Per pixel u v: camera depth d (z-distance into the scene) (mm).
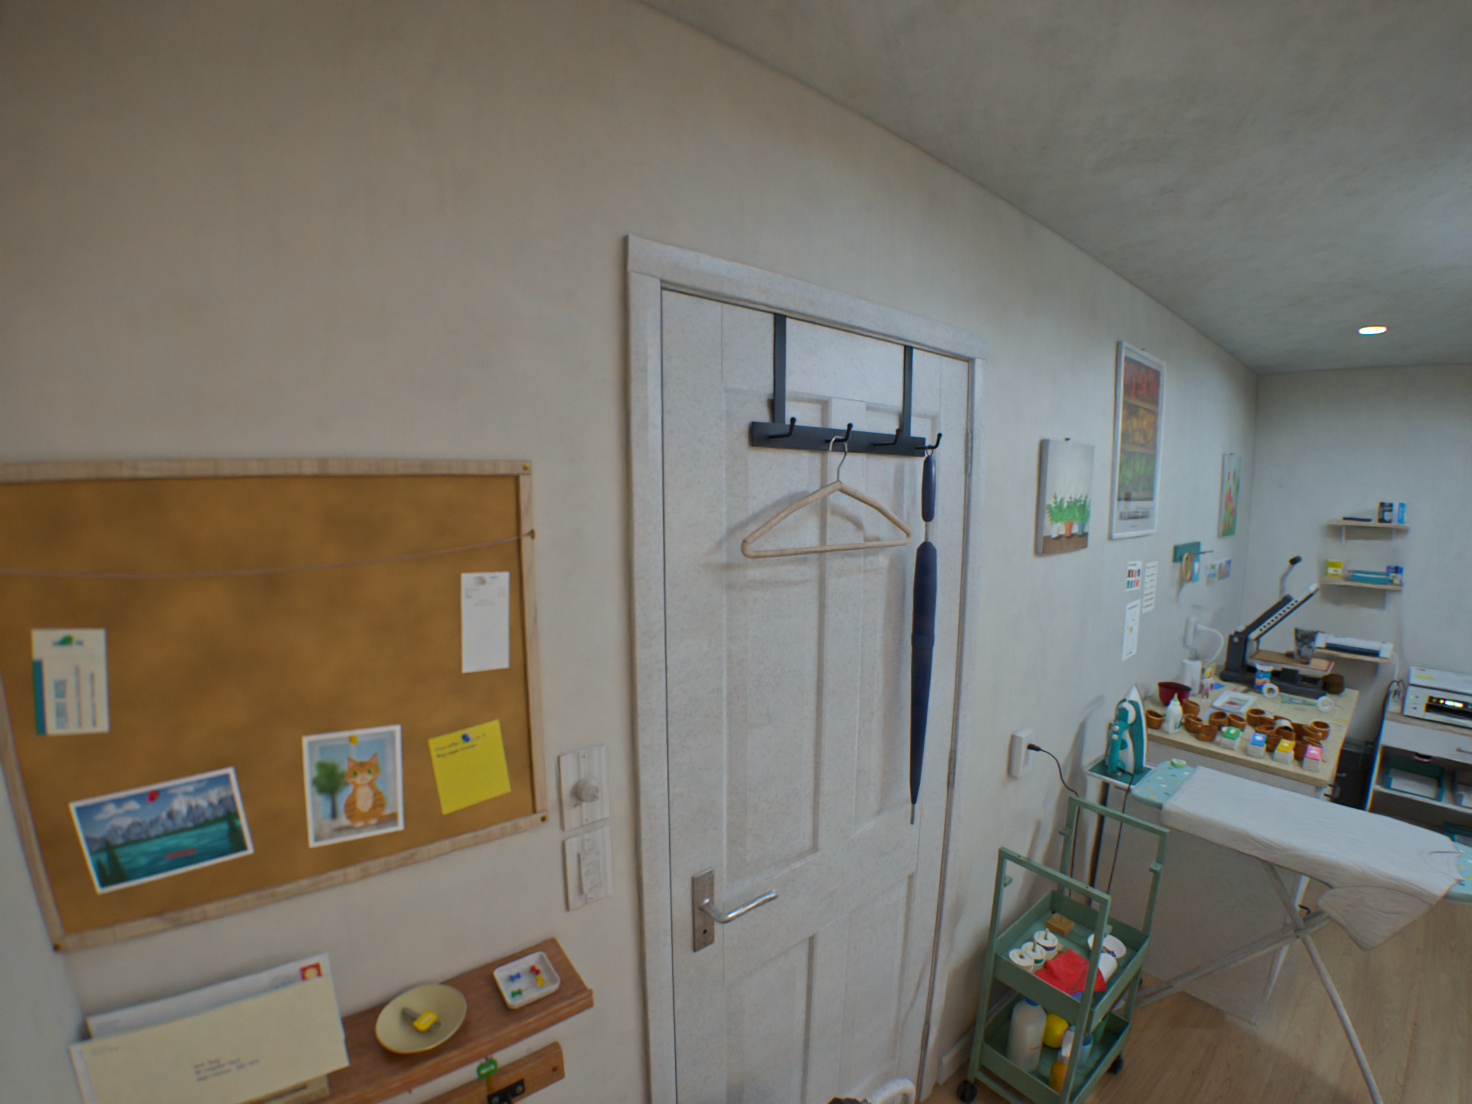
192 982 565
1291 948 1944
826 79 923
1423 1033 1419
